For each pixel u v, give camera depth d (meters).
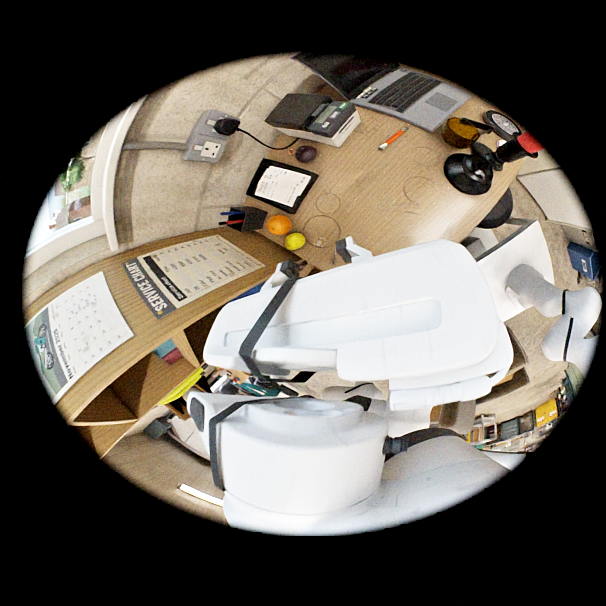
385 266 0.077
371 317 0.069
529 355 0.703
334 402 0.081
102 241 0.170
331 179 0.333
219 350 0.107
